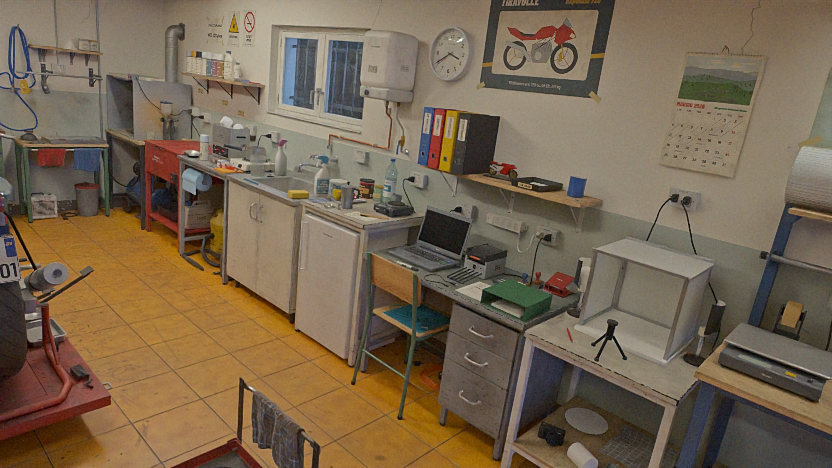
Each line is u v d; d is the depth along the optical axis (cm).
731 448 231.1
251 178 382.0
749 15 208.3
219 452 169.2
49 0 487.2
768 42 205.2
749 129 212.8
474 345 249.3
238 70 442.3
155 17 555.2
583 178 255.8
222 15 477.5
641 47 237.1
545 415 284.9
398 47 308.3
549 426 236.8
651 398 189.5
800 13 197.5
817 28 194.6
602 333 222.7
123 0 529.9
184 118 532.1
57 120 517.0
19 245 438.7
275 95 447.4
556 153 271.1
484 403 249.3
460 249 291.4
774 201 209.9
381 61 311.5
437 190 328.5
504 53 284.7
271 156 450.0
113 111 546.5
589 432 243.1
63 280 230.1
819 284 203.1
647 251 226.5
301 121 415.5
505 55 284.4
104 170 528.9
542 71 270.7
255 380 292.9
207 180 428.1
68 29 503.6
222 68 455.8
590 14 250.7
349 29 376.0
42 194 511.2
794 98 201.7
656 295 238.6
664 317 237.4
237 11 459.3
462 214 312.7
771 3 203.1
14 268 206.4
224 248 404.2
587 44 253.3
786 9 200.2
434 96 321.4
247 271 384.8
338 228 307.2
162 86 508.7
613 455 232.6
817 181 180.9
